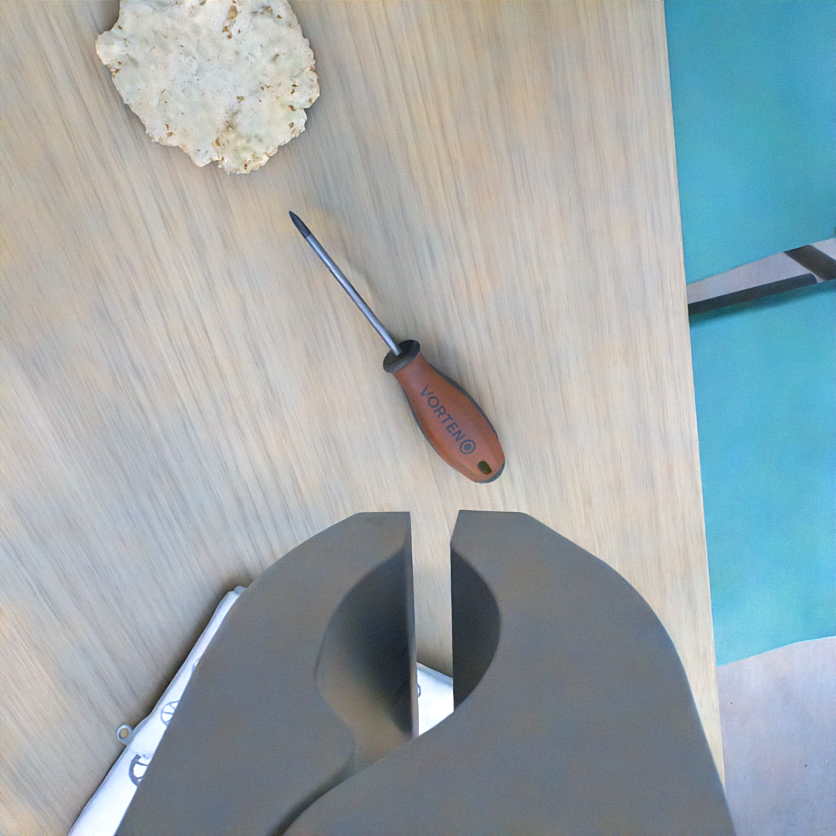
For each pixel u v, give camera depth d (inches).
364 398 12.70
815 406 28.84
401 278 11.92
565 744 3.29
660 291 12.80
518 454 13.71
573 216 11.97
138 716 14.78
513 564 4.92
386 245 11.65
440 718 15.34
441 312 12.28
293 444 12.83
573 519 14.56
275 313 11.81
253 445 12.71
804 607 33.47
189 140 10.17
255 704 3.60
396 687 5.52
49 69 9.89
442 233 11.73
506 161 11.42
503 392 13.11
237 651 3.99
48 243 10.80
